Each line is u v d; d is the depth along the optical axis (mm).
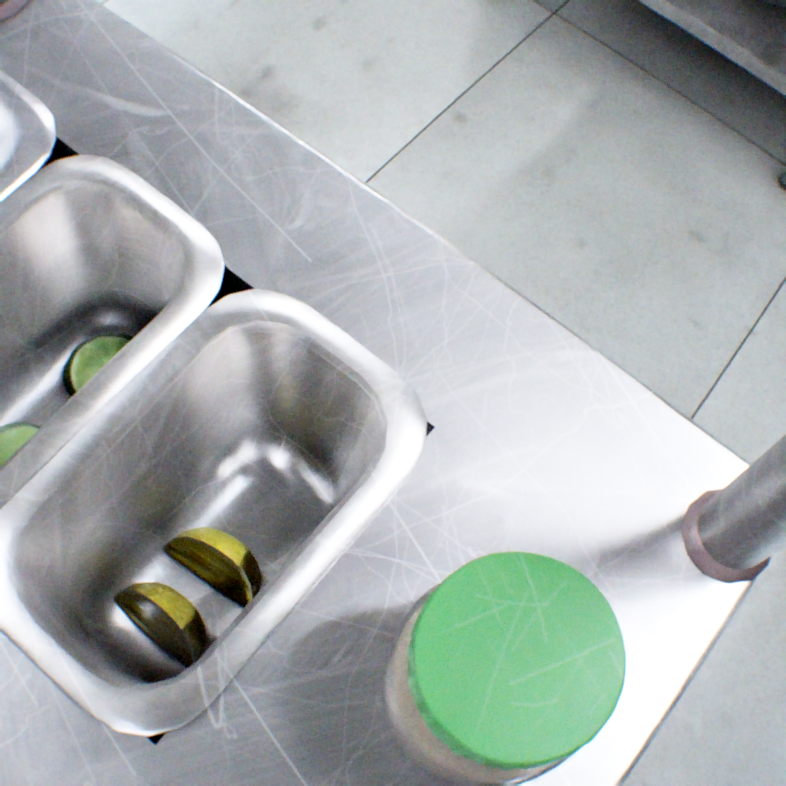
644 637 357
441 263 417
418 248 419
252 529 458
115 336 475
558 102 1588
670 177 1545
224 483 463
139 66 449
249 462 469
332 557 355
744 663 1216
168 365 381
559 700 259
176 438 409
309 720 333
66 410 369
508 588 271
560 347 406
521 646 264
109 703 324
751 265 1487
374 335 399
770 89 1663
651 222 1500
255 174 428
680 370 1392
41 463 359
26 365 469
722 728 1177
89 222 434
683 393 1376
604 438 390
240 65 1555
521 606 269
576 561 368
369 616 351
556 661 263
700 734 1171
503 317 409
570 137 1557
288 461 471
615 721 342
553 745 253
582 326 1406
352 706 336
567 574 274
